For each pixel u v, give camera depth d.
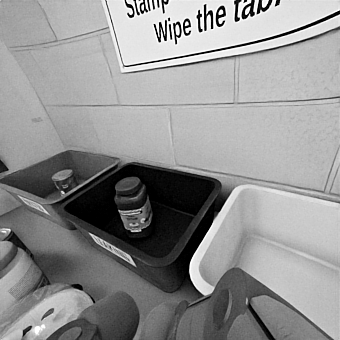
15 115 0.874
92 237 0.497
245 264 0.458
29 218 0.747
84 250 0.570
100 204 0.614
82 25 0.582
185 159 0.617
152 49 0.490
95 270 0.508
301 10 0.330
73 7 0.571
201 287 0.288
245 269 0.448
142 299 0.429
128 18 0.487
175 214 0.634
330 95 0.358
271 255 0.469
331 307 0.386
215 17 0.387
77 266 0.528
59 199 0.554
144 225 0.547
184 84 0.493
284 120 0.411
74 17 0.585
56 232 0.655
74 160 0.911
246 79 0.412
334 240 0.416
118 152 0.804
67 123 0.911
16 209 0.814
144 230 0.556
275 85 0.390
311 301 0.391
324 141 0.394
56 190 0.883
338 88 0.350
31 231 0.681
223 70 0.427
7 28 0.779
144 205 0.525
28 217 0.753
